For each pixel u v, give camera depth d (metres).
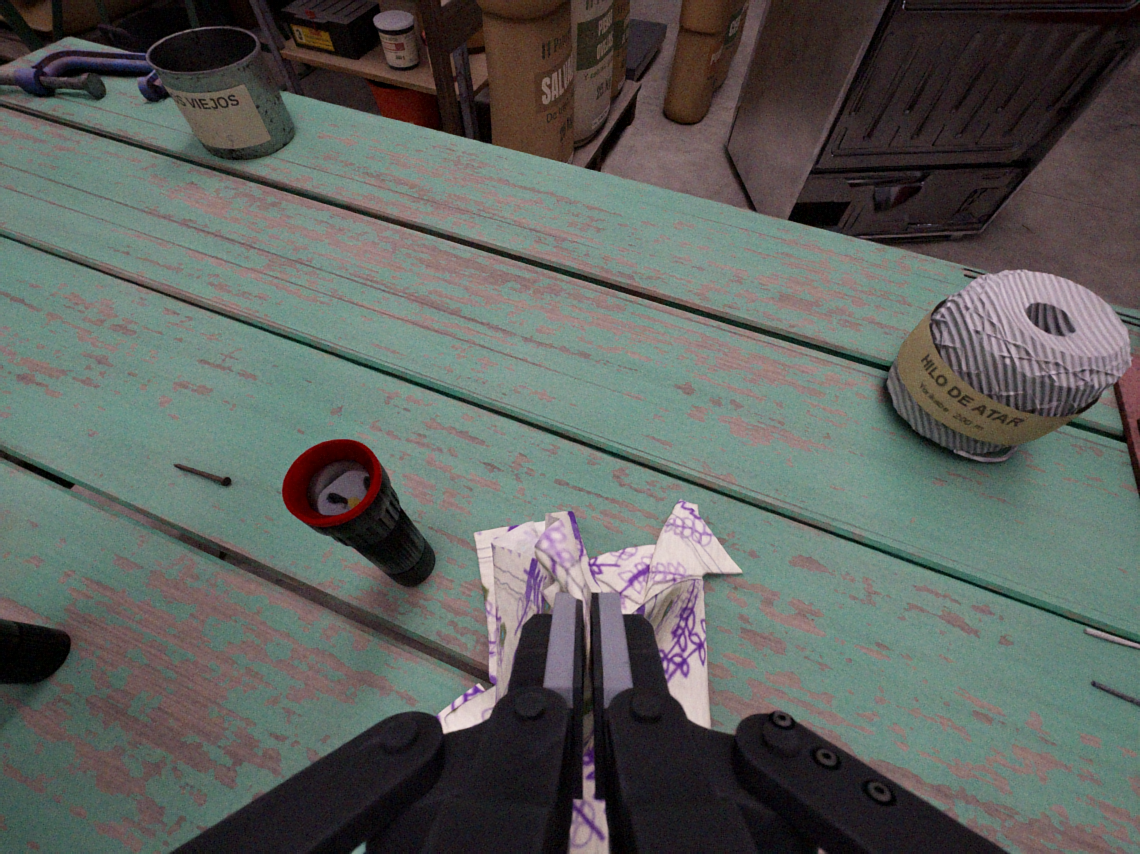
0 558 0.287
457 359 0.375
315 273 0.418
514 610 0.221
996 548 0.309
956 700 0.264
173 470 0.320
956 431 0.319
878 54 1.144
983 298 0.290
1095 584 0.299
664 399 0.361
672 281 0.427
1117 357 0.266
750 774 0.065
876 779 0.061
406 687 0.259
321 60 1.622
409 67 1.598
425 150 0.519
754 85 1.613
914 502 0.324
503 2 1.074
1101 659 0.277
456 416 0.348
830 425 0.354
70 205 0.455
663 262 0.439
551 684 0.082
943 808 0.239
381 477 0.193
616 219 0.469
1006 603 0.292
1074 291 0.291
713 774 0.068
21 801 0.230
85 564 0.287
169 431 0.334
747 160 1.702
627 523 0.310
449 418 0.347
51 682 0.255
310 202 0.468
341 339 0.381
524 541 0.289
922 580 0.297
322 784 0.062
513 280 0.421
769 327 0.404
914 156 1.373
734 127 1.782
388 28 1.493
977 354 0.284
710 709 0.258
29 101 0.545
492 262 0.432
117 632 0.269
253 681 0.258
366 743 0.068
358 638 0.271
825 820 0.056
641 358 0.381
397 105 1.693
